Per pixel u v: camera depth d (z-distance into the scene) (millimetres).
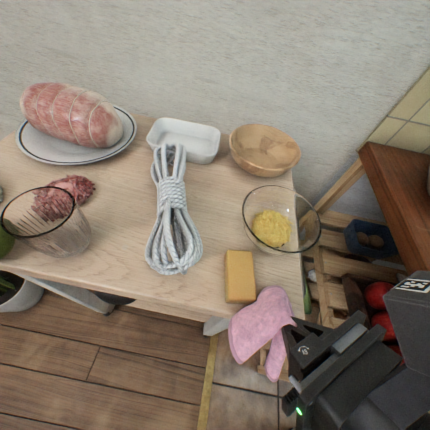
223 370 966
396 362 159
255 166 407
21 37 503
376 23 381
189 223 303
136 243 339
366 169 533
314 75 463
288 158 481
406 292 107
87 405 840
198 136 520
